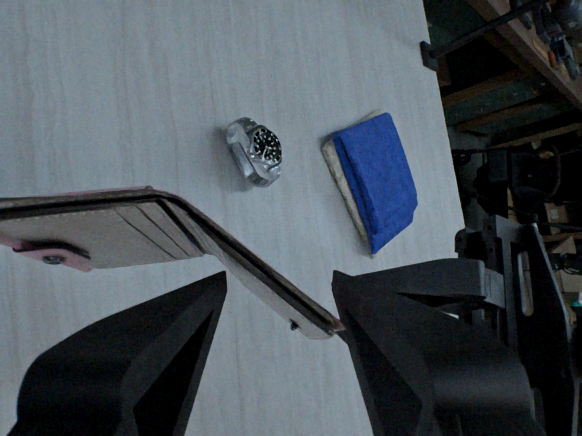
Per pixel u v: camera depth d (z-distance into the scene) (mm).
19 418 64
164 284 326
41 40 289
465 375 68
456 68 2309
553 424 167
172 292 111
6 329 245
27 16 284
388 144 597
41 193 272
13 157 263
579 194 2372
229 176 396
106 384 65
